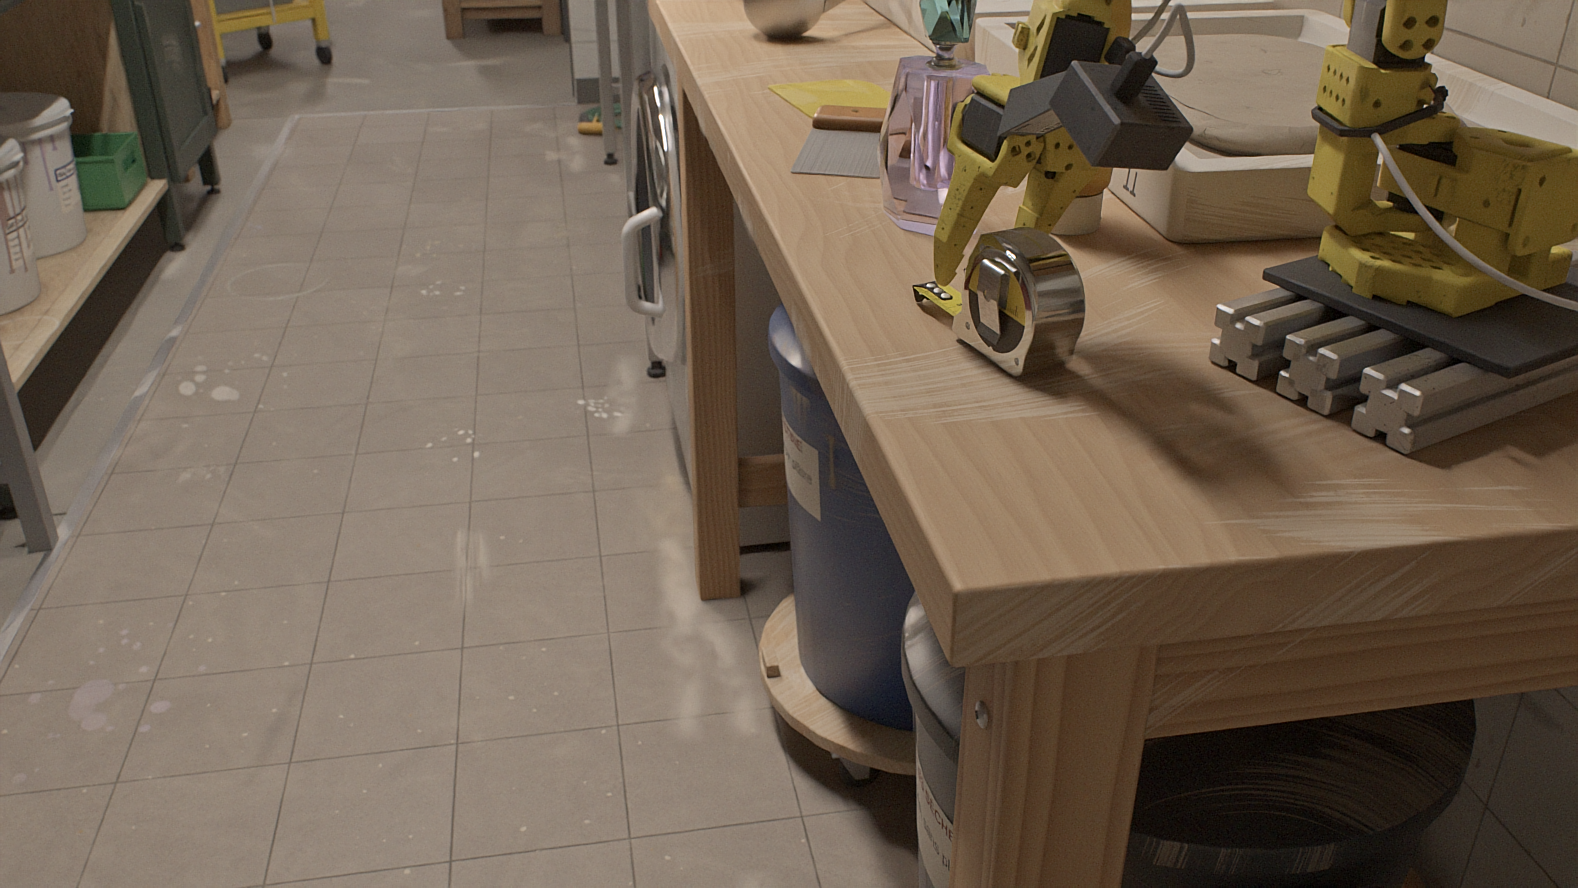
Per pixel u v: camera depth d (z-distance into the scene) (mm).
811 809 1585
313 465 2312
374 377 2621
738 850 1527
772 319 1524
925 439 592
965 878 623
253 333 2807
